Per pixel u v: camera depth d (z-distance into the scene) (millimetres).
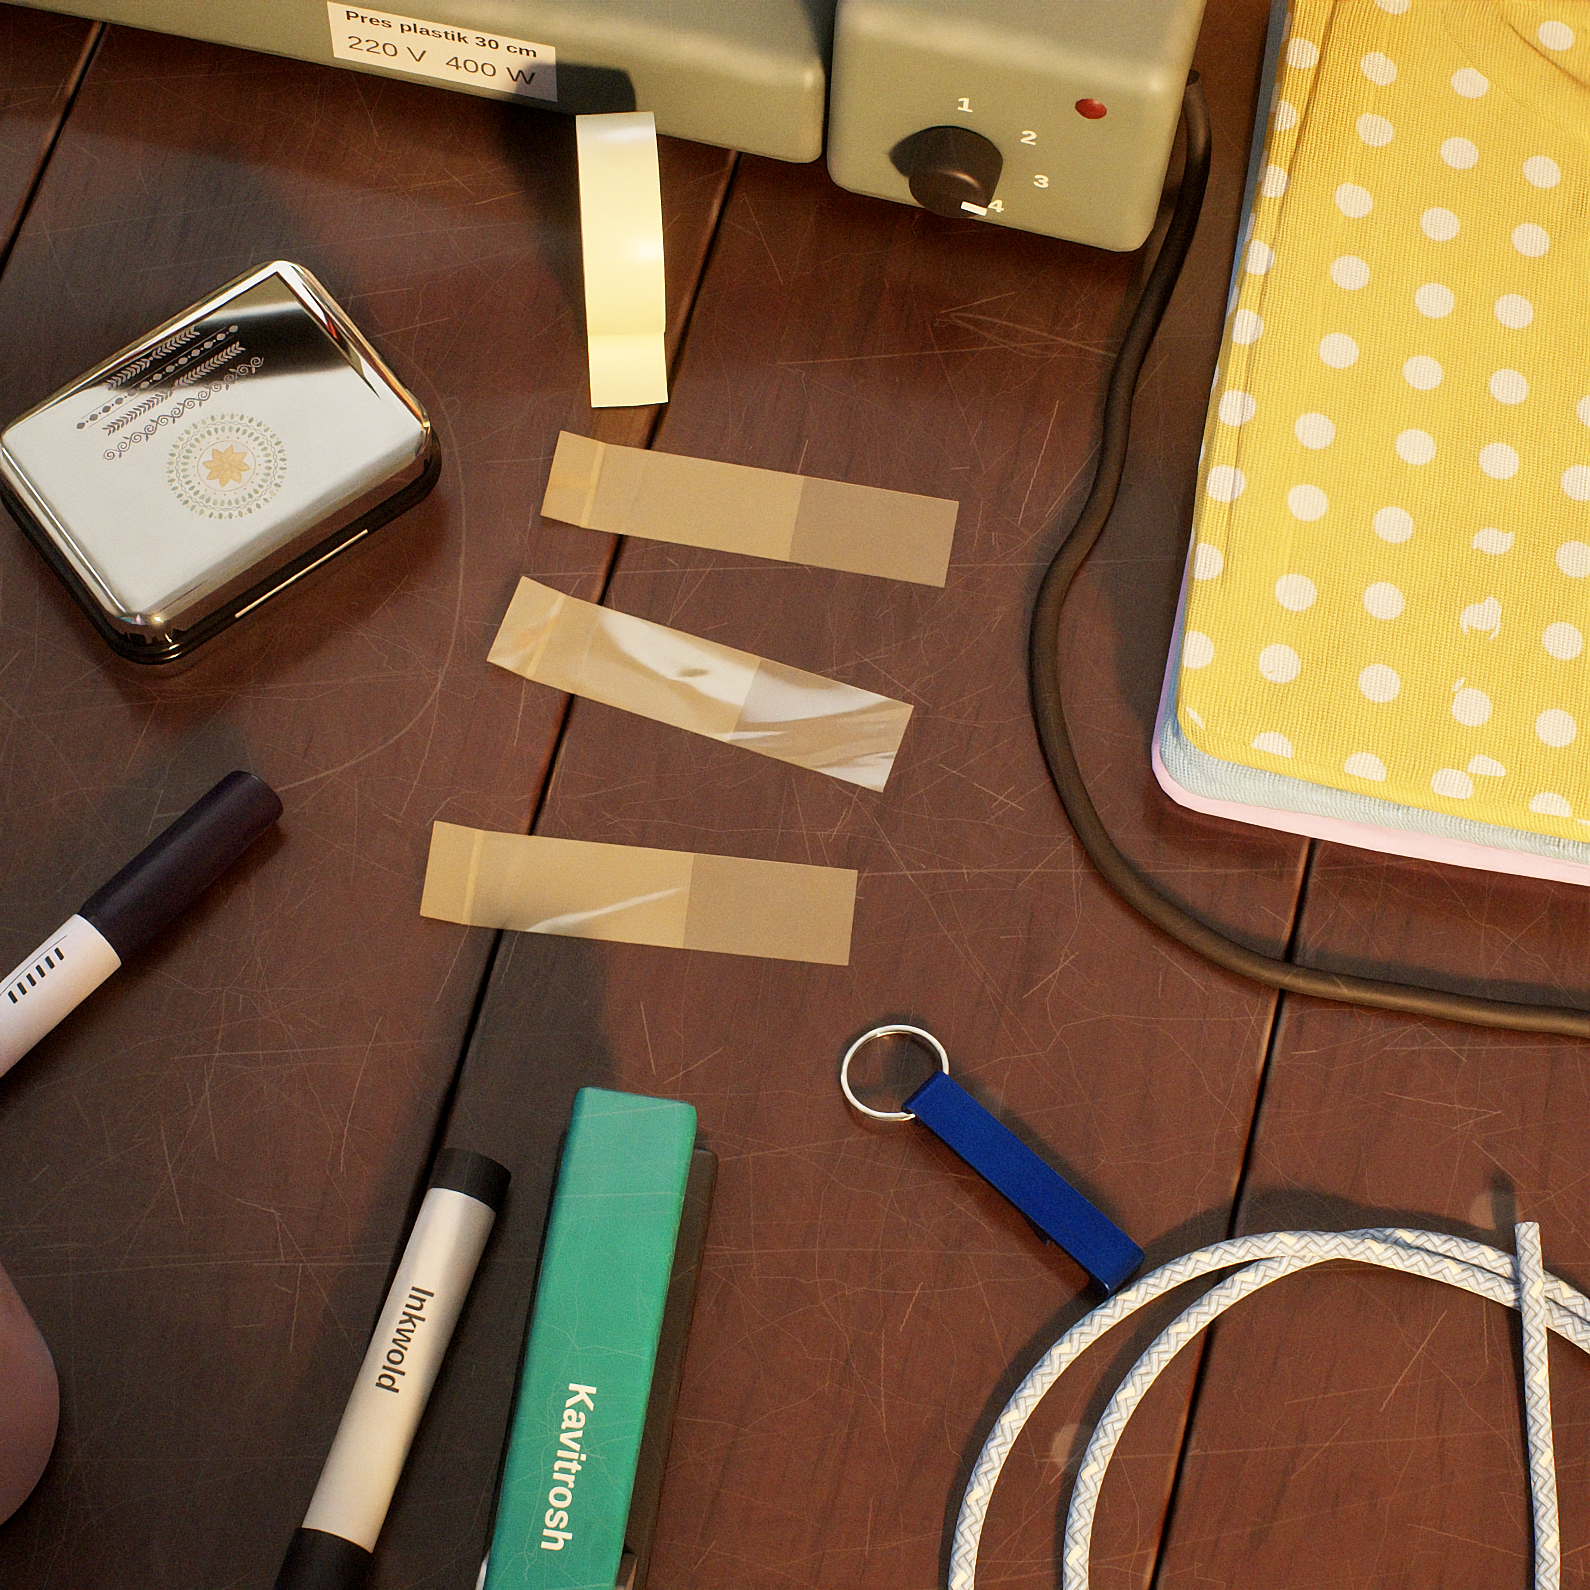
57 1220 821
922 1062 843
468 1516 797
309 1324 813
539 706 877
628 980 849
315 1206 825
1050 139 883
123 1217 822
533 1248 822
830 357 918
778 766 872
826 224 935
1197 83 919
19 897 853
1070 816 864
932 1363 814
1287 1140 837
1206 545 862
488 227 932
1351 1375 815
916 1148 834
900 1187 830
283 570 868
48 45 953
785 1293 820
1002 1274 823
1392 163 907
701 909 856
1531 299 892
